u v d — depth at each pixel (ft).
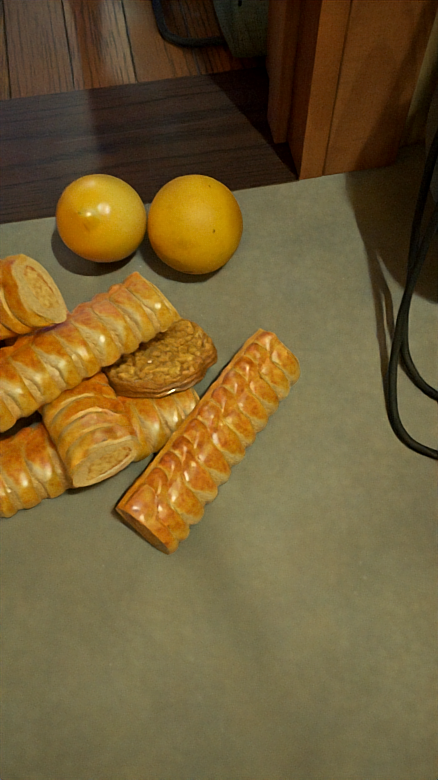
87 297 1.941
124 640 1.555
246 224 2.053
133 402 1.715
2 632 1.562
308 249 2.015
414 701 1.505
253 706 1.499
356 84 1.862
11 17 2.430
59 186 2.107
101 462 1.551
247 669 1.530
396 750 1.464
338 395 1.815
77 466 1.528
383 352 1.870
